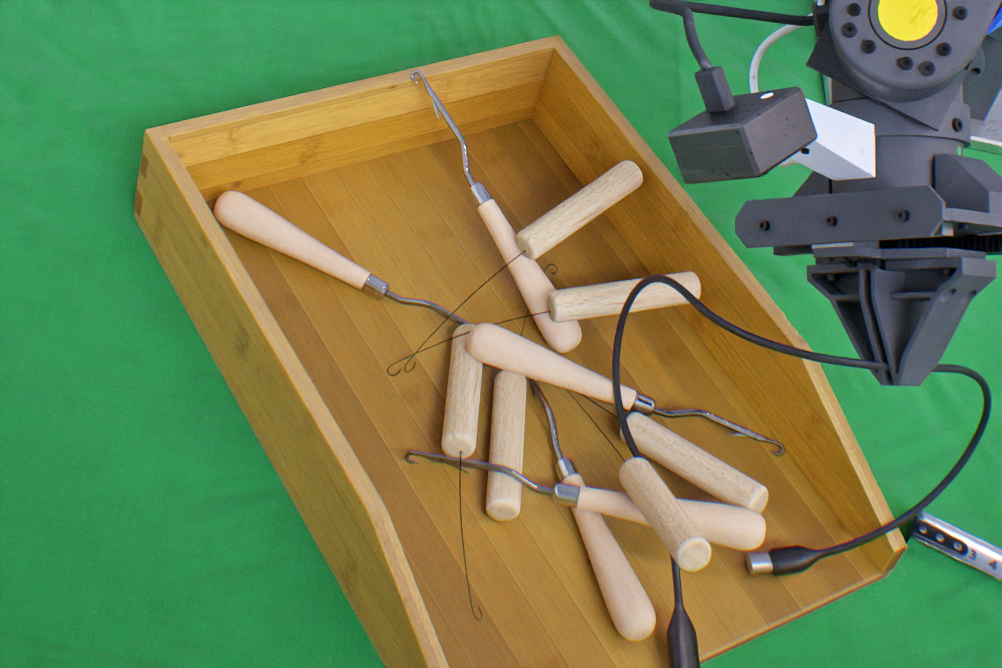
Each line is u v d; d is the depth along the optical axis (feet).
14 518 2.667
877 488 2.945
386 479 2.853
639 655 2.723
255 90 3.464
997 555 3.005
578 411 3.045
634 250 3.352
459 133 3.243
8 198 3.121
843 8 2.465
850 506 2.972
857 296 2.667
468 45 3.708
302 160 3.271
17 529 2.655
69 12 3.504
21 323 2.932
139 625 2.587
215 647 2.590
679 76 3.792
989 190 2.532
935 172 2.599
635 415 2.997
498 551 2.802
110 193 3.184
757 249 3.460
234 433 2.871
